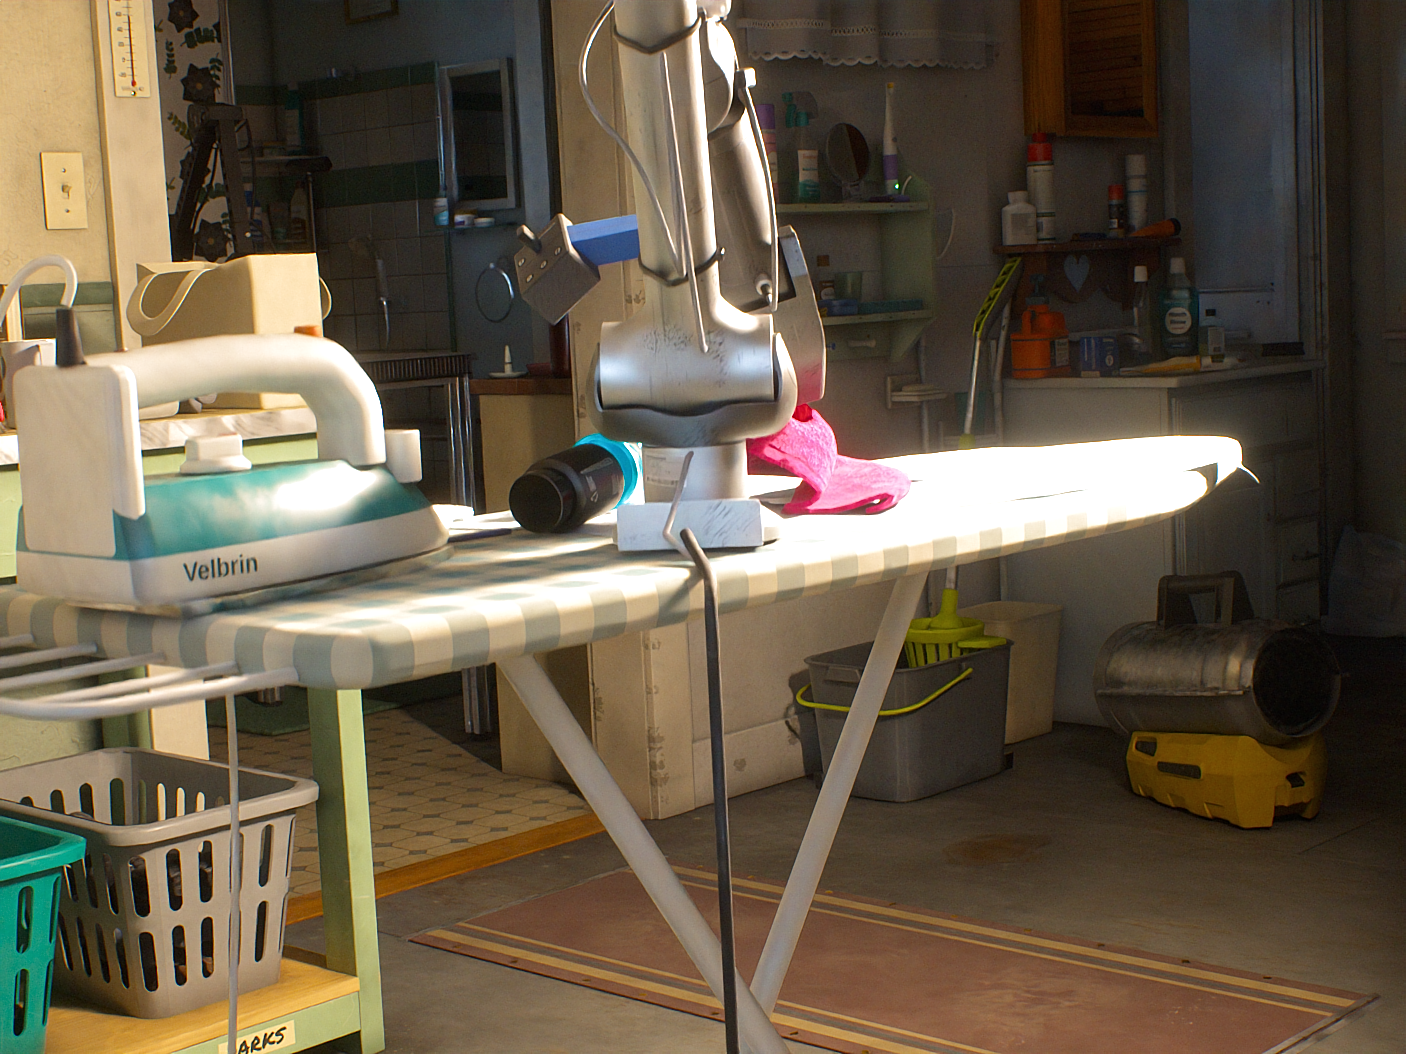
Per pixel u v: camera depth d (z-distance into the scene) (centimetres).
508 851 418.4
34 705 105.7
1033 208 510.2
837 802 170.8
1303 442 525.8
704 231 132.1
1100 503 157.7
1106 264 543.2
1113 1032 304.7
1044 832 414.3
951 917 362.0
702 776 447.1
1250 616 416.1
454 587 125.8
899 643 175.4
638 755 439.4
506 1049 311.3
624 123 423.5
